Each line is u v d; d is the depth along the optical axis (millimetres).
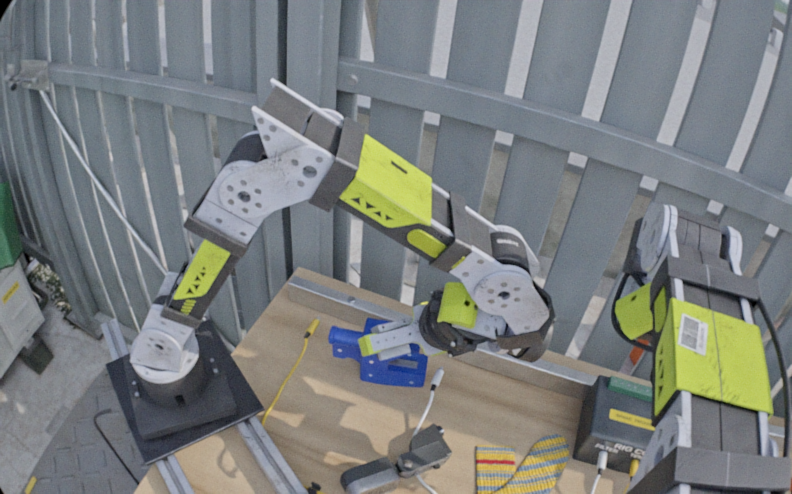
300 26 710
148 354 576
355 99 868
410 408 746
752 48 581
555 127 743
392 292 1106
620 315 423
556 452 706
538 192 852
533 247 920
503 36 716
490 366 805
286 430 693
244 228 454
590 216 844
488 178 2161
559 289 955
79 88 1021
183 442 613
